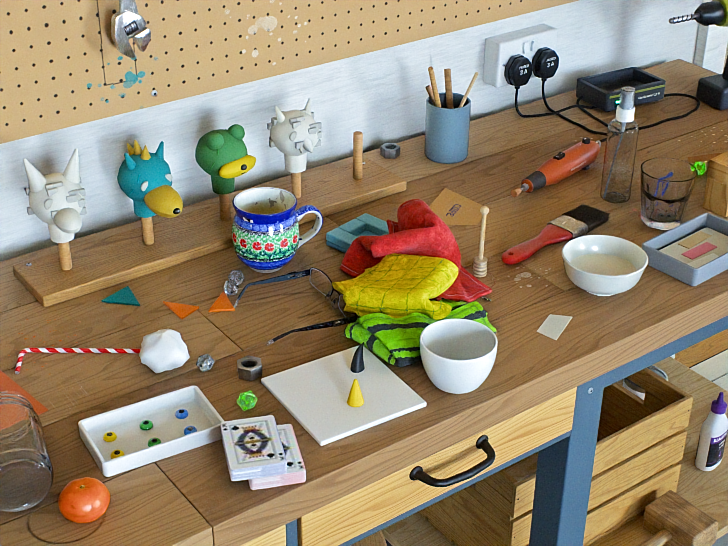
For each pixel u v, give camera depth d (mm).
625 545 2242
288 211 1693
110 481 1354
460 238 1845
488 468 1628
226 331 1618
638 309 1673
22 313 1653
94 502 1281
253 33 1871
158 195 1688
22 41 1653
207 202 1942
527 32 2228
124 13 1671
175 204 1686
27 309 1662
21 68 1669
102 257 1750
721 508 2332
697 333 1832
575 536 1851
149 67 1787
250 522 1324
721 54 2618
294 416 1453
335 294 1702
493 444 1612
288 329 1623
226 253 1800
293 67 1943
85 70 1728
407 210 1767
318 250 1809
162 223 1841
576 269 1668
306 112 1855
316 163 2089
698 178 2033
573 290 1716
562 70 2362
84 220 1861
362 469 1400
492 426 1517
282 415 1461
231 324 1633
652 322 1645
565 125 2217
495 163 2075
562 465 1760
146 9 1744
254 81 1940
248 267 1765
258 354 1572
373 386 1501
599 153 2113
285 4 1883
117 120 1821
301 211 1745
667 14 2479
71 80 1721
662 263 1753
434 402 1485
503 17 2173
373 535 1917
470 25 2134
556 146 2137
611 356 1610
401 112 2157
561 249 1818
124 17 1674
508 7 2170
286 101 1994
